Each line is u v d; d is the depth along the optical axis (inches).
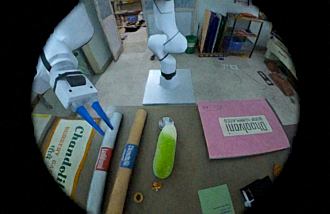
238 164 16.34
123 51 123.46
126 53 119.39
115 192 13.51
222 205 13.11
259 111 21.43
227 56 103.51
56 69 8.27
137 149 18.13
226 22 87.81
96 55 87.57
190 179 15.68
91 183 14.59
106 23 88.68
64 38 9.52
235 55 104.45
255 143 17.46
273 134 18.05
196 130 20.64
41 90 9.20
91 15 76.25
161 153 15.44
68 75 8.86
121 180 14.47
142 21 187.29
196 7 90.66
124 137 20.60
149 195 14.64
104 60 99.08
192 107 24.10
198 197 14.11
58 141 23.74
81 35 10.46
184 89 36.56
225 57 102.38
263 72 85.59
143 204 13.93
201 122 21.55
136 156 18.30
